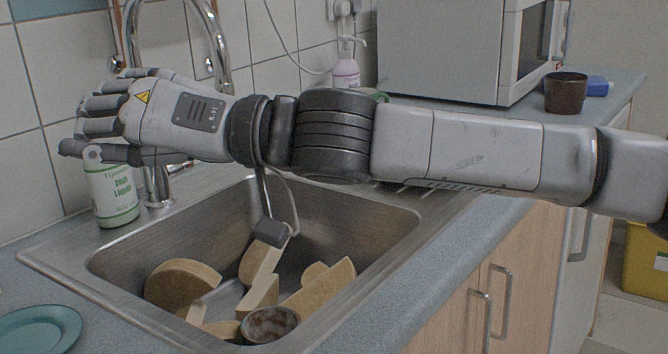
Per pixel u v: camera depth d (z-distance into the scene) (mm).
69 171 922
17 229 874
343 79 1307
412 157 466
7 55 809
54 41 858
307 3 1296
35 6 826
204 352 612
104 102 500
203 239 989
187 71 1067
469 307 870
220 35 737
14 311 684
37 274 782
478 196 923
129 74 525
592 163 463
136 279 892
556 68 1562
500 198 920
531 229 1057
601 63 2297
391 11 1394
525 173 467
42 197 895
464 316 861
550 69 1526
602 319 2048
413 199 942
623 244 2494
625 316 2057
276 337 834
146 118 485
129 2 807
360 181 490
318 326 644
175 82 513
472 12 1281
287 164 488
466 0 1279
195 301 882
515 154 468
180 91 502
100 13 907
